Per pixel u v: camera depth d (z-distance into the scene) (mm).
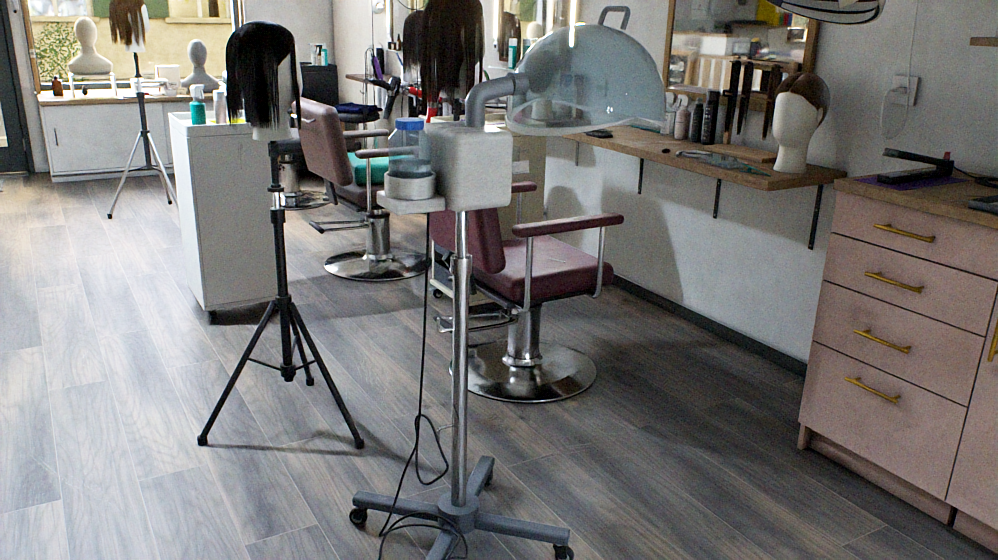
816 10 2381
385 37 6165
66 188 5820
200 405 2818
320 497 2320
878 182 2286
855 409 2404
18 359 3130
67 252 4411
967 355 2082
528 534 2049
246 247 3480
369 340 3385
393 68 6121
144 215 5175
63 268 4158
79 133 5949
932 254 2124
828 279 2419
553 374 3042
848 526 2251
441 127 1753
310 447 2574
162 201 5530
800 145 2781
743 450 2622
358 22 6591
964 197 2139
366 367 3139
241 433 2645
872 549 2158
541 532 2040
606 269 2916
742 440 2682
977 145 2451
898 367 2260
